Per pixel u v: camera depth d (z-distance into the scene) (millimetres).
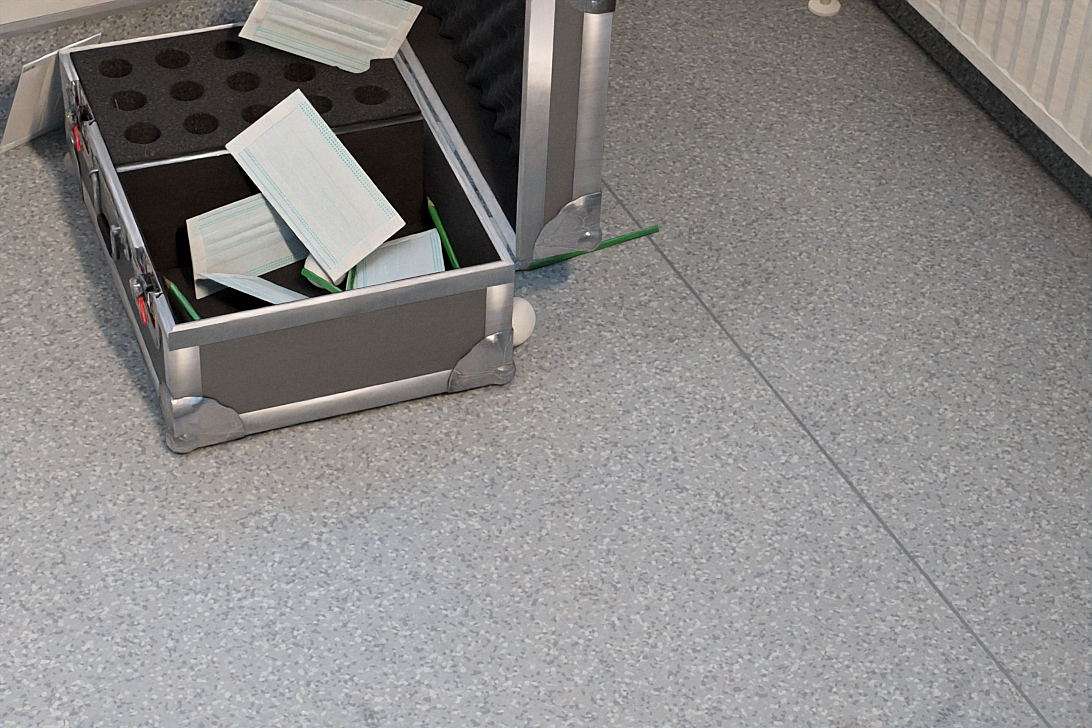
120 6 2764
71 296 2548
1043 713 2214
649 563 2319
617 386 2501
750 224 2715
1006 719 2206
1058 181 2812
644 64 2931
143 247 2367
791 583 2312
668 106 2871
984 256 2700
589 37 2240
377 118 2546
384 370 2414
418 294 2364
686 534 2351
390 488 2370
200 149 2487
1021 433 2490
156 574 2267
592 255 2656
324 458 2395
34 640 2199
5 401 2425
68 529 2302
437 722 2159
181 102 2537
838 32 3009
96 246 2611
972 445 2471
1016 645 2273
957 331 2602
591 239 2394
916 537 2369
